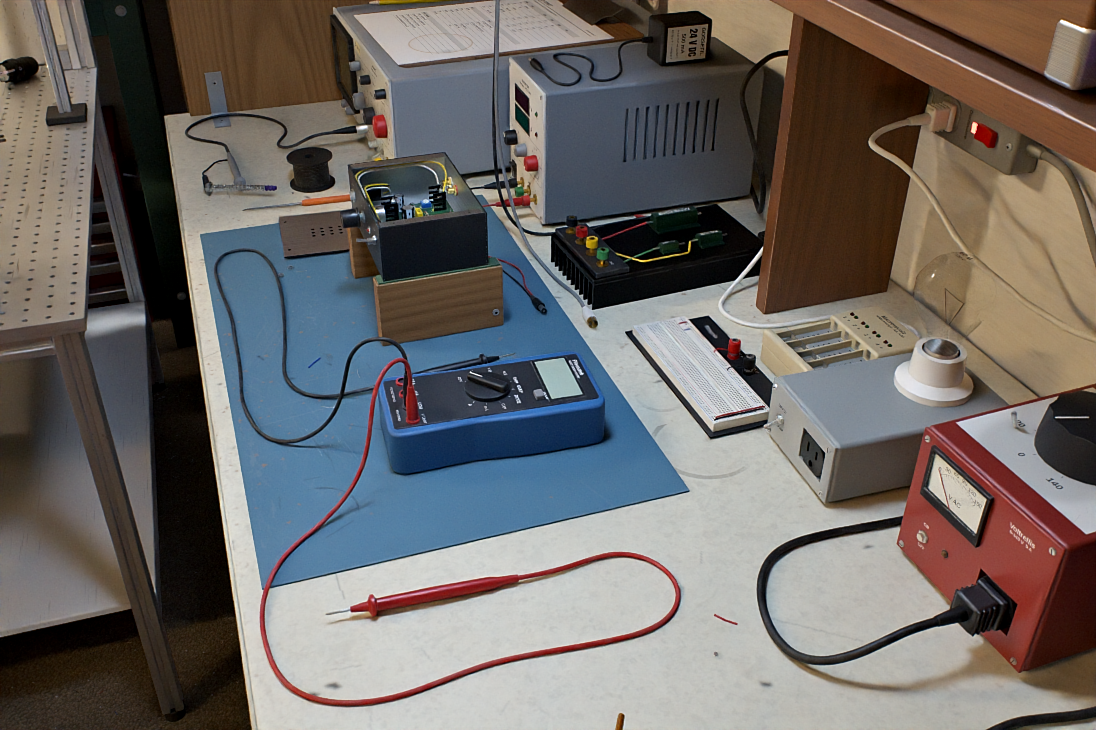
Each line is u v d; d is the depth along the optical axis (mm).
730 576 772
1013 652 690
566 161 1189
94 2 2093
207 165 1379
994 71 526
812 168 997
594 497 840
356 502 835
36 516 1679
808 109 961
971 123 952
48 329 1231
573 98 1151
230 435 909
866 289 1099
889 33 585
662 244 1106
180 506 2042
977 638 724
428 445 852
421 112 1267
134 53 2129
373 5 1485
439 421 852
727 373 966
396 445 845
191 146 1431
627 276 1075
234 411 934
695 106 1202
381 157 1359
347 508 829
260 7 1473
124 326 2146
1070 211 900
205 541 1962
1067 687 691
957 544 722
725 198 1282
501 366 916
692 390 946
